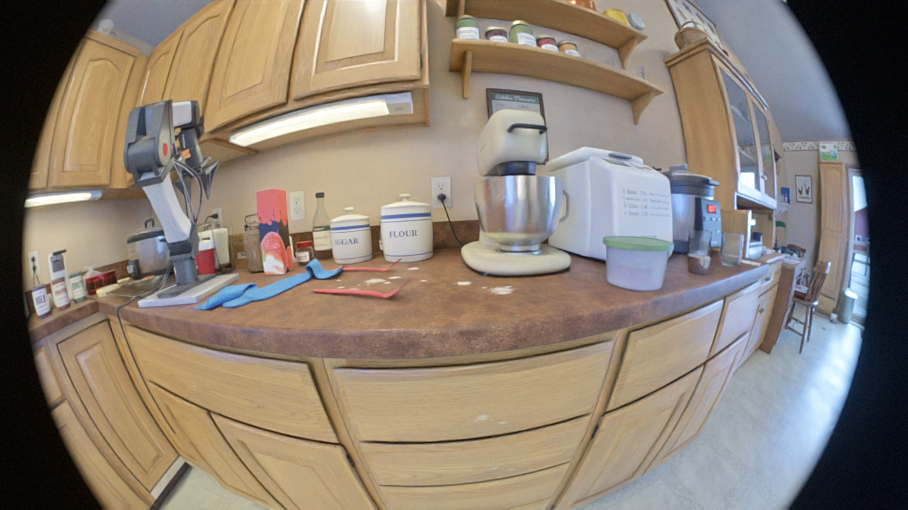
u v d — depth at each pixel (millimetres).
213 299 292
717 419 536
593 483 394
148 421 298
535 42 621
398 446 311
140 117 138
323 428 294
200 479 389
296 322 268
